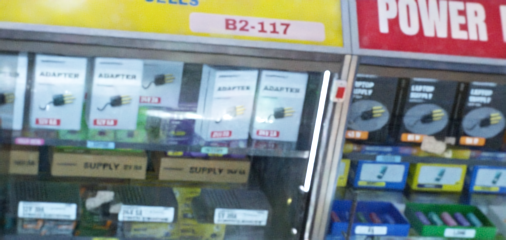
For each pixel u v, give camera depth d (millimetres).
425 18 2328
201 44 2178
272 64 2226
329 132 2309
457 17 2350
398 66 2290
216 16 2203
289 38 2230
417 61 2295
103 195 2253
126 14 2154
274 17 2236
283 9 2247
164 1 2184
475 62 2324
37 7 2111
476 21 2359
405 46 2294
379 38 2284
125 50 2148
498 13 2380
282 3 2251
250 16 2223
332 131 2308
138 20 2157
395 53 2281
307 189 2315
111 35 2130
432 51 2307
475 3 2373
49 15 2112
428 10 2337
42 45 2108
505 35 2367
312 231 2385
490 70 2340
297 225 2337
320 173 2339
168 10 2180
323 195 2358
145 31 2153
